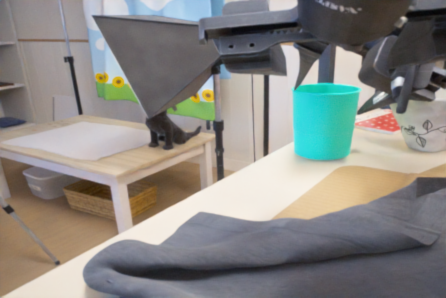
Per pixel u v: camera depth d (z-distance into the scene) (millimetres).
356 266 277
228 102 2206
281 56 306
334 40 230
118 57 1197
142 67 1216
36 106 3170
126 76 1211
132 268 265
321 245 282
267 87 1813
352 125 485
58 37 2742
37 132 2029
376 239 288
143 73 1220
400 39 296
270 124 2118
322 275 269
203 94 1955
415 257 286
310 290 256
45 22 2755
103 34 1176
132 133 1957
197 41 1229
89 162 1583
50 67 2901
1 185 2024
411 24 277
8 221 1824
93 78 2705
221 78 1970
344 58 1795
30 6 2776
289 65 1945
